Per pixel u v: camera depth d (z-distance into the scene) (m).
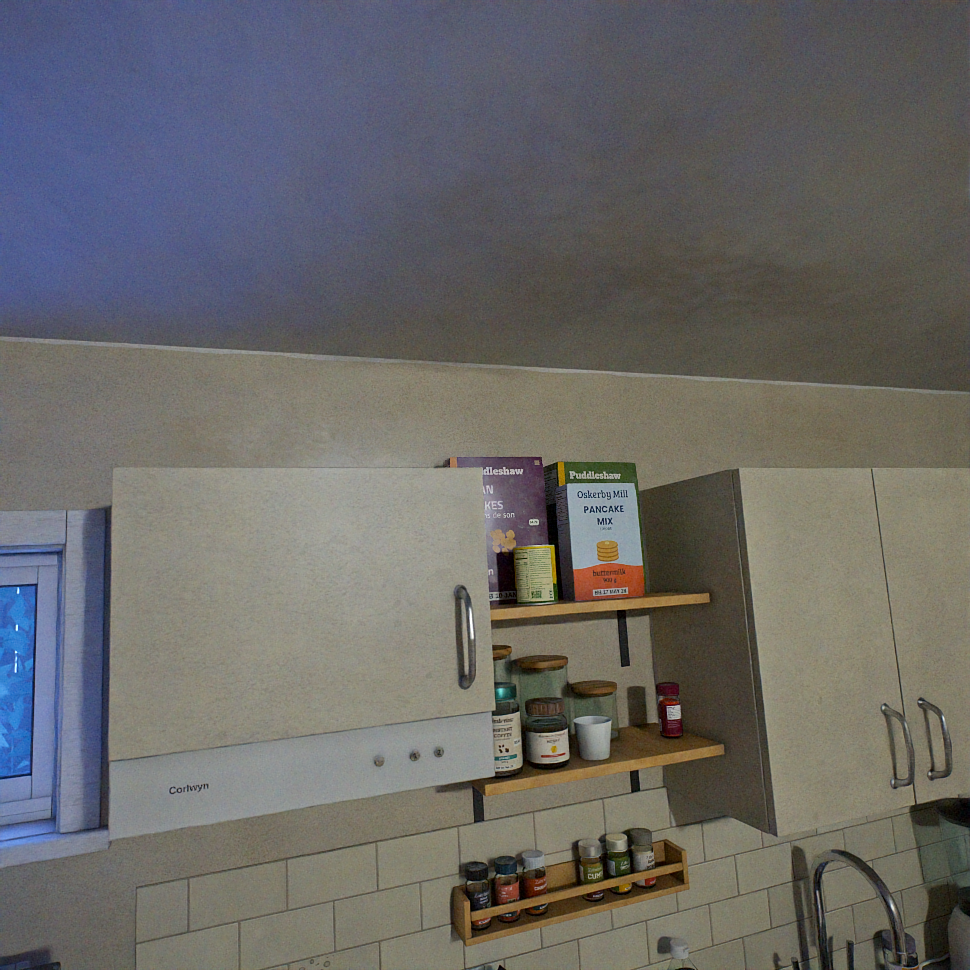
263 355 1.259
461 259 0.940
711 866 1.420
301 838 1.166
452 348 1.304
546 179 0.760
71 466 1.126
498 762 1.093
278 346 1.239
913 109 0.675
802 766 1.154
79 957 1.036
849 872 1.537
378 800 1.218
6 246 0.837
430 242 0.887
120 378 1.170
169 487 0.877
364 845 1.193
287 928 1.132
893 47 0.591
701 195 0.811
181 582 0.866
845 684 1.211
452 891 1.232
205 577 0.877
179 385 1.201
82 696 1.074
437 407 1.363
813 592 1.215
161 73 0.573
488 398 1.404
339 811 1.193
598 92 0.626
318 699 0.903
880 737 1.221
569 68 0.594
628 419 1.514
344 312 1.100
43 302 1.000
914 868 1.603
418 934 1.202
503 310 1.130
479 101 0.628
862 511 1.283
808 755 1.161
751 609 1.170
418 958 1.196
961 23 0.568
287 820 1.162
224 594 0.881
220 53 0.555
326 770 0.912
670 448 1.542
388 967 1.177
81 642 1.084
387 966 1.177
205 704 0.856
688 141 0.706
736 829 1.453
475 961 1.229
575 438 1.461
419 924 1.205
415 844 1.222
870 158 0.755
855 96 0.651
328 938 1.152
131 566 0.849
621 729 1.380
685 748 1.211
